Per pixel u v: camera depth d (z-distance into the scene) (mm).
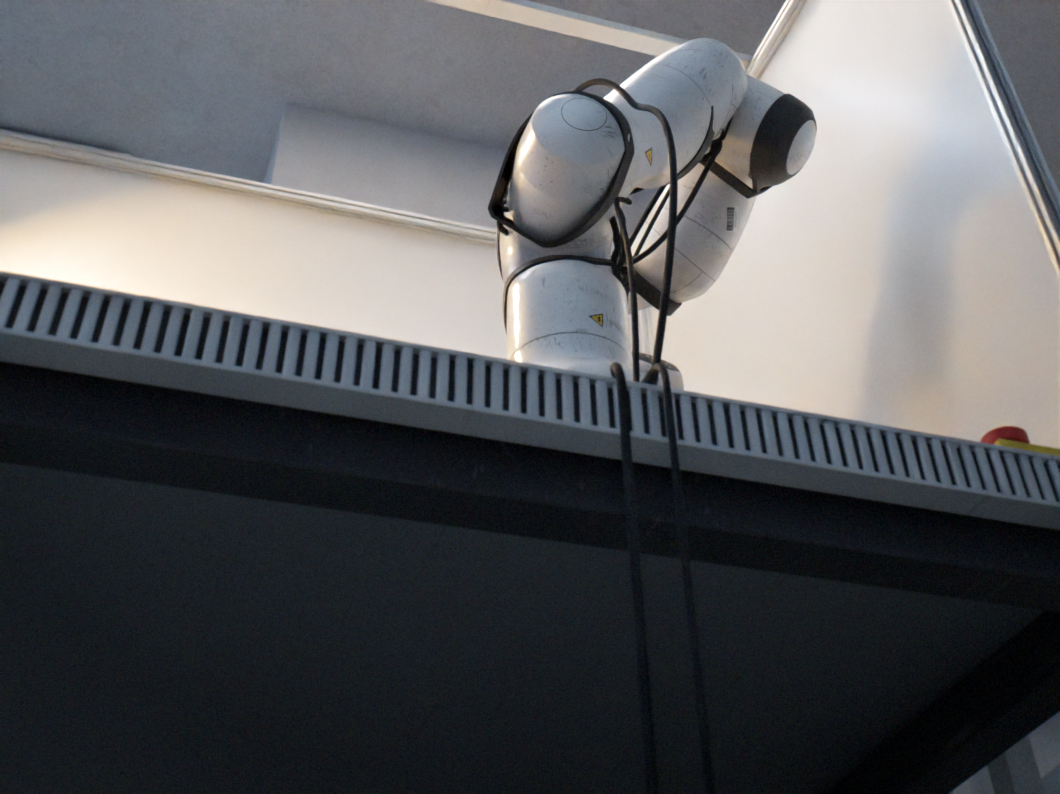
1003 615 1096
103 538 963
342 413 848
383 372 850
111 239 2058
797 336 1750
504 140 3203
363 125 3120
